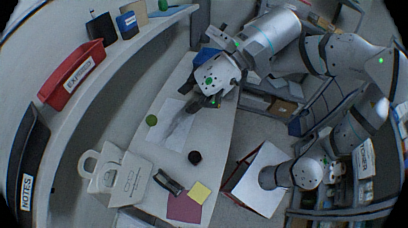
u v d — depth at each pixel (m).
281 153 0.691
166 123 0.657
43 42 0.105
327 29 0.558
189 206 0.436
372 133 0.099
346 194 0.461
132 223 0.447
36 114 0.086
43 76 0.142
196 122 0.660
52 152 0.108
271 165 0.649
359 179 0.291
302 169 0.290
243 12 0.990
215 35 0.219
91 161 0.370
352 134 0.163
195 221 0.398
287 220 0.908
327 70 0.180
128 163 0.347
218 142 0.597
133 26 0.273
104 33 0.243
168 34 0.716
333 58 0.148
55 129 0.127
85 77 0.193
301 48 0.216
